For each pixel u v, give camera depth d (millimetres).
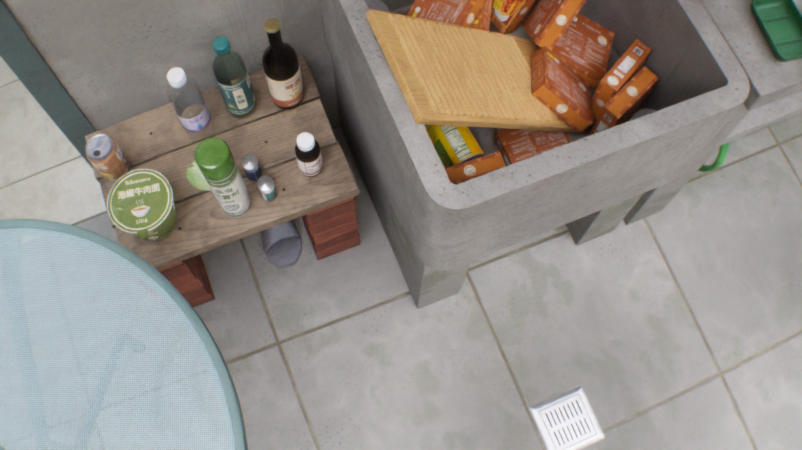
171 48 1492
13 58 1298
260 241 1972
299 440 1809
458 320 1910
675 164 1408
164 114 1634
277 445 1804
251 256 1959
